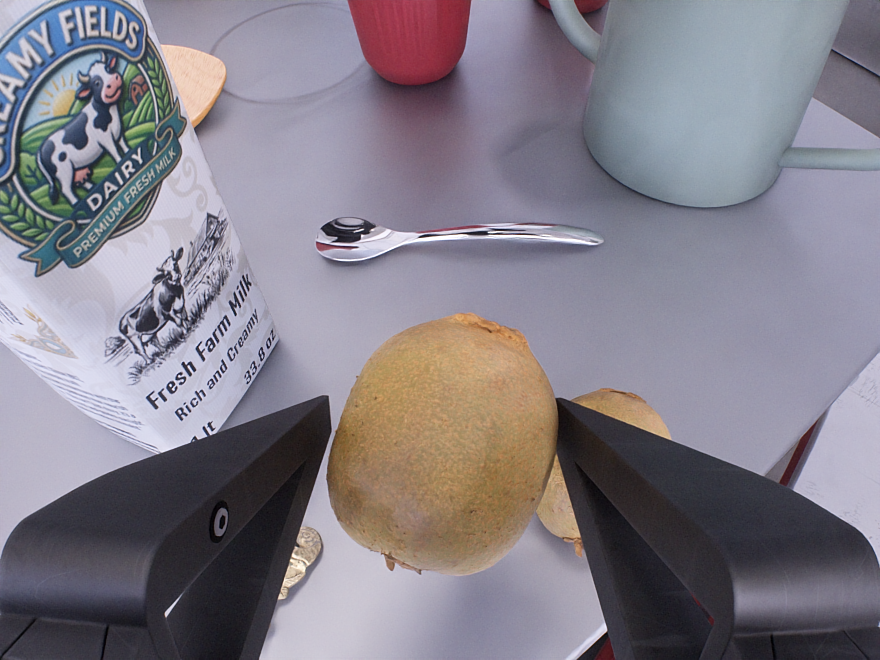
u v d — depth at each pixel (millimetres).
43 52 123
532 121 355
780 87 257
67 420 263
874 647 66
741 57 245
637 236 305
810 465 420
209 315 214
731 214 311
